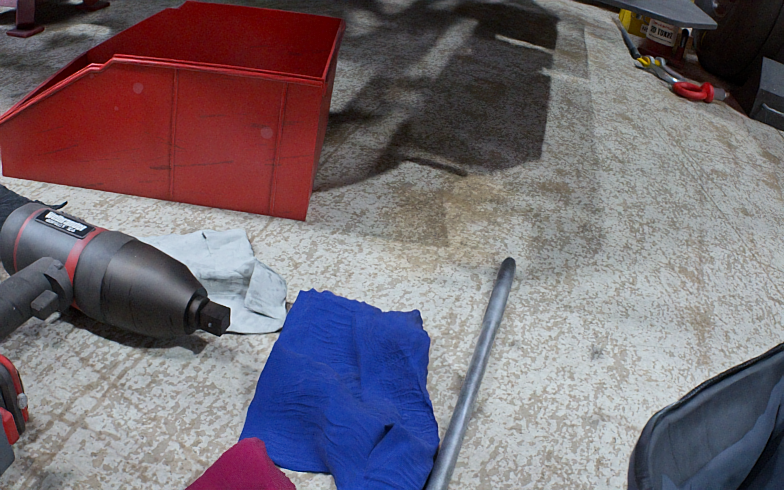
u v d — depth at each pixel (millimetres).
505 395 620
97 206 760
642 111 1521
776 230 1092
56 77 886
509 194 984
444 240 839
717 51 1997
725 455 306
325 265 747
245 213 808
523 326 717
